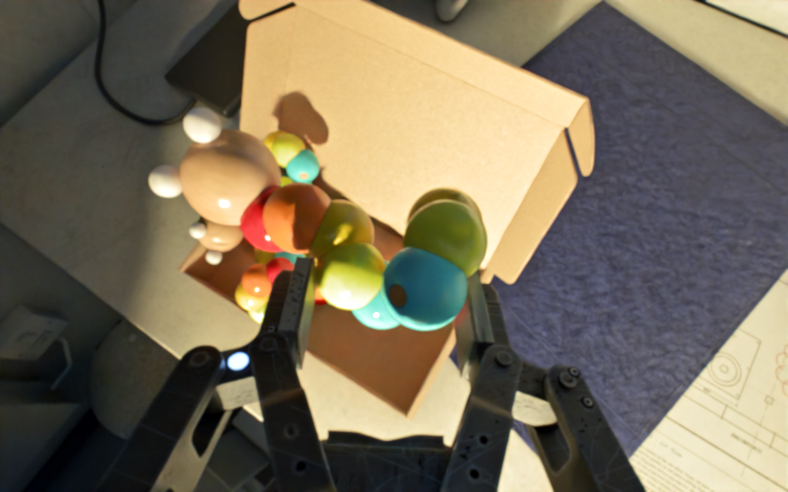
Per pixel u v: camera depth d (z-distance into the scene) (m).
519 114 0.322
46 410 0.782
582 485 0.113
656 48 0.549
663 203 0.480
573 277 0.456
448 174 0.373
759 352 0.431
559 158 0.315
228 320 0.454
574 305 0.446
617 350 0.431
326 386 0.431
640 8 0.575
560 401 0.123
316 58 0.376
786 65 0.540
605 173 0.494
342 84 0.377
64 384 0.937
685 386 0.418
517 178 0.347
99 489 0.096
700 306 0.443
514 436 0.412
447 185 0.378
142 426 0.107
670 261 0.459
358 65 0.361
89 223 0.494
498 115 0.330
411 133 0.370
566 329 0.439
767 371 0.425
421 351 0.434
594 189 0.488
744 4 0.560
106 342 0.817
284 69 0.392
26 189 0.510
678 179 0.489
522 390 0.130
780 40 0.553
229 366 0.128
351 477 0.104
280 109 0.418
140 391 0.772
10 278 0.694
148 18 0.590
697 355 0.427
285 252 0.382
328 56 0.370
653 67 0.539
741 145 0.501
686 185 0.487
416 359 0.432
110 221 0.494
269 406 0.109
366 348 0.437
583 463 0.112
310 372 0.435
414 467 0.107
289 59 0.389
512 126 0.329
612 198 0.484
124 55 0.571
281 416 0.107
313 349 0.439
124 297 0.465
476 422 0.111
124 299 0.464
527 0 0.584
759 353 0.431
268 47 0.370
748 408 0.415
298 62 0.386
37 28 0.544
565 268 0.459
